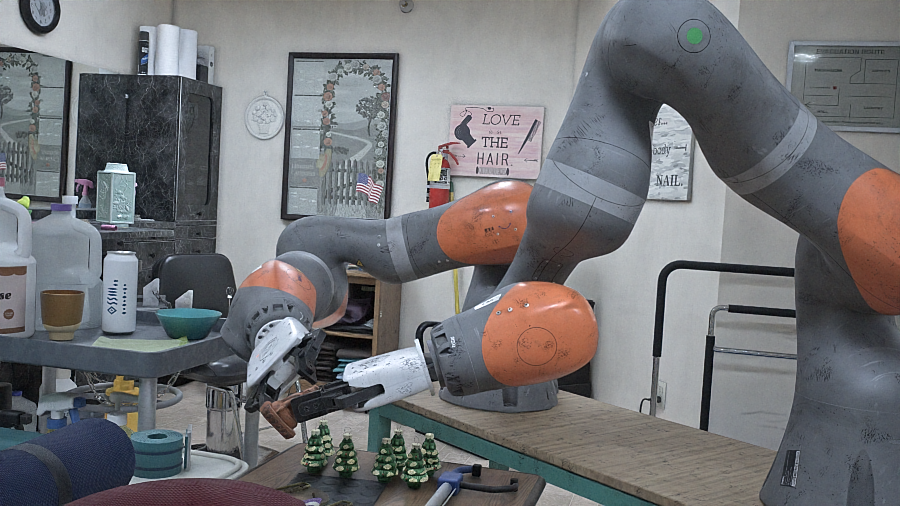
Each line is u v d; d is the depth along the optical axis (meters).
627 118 1.088
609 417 1.670
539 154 4.664
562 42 4.631
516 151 4.696
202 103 5.176
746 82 1.015
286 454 1.299
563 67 4.635
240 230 5.169
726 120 1.035
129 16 4.838
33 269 1.660
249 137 5.130
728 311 3.287
